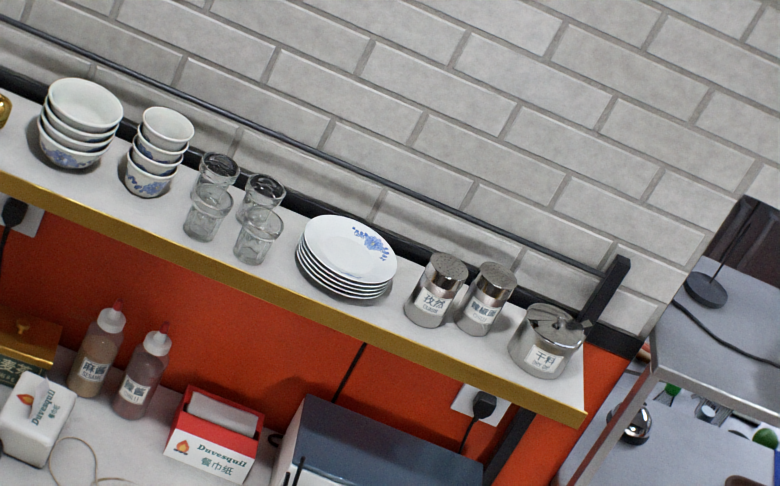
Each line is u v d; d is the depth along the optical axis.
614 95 2.585
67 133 2.490
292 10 2.549
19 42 2.615
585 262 2.746
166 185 2.628
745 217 4.801
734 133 2.601
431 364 2.586
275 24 2.564
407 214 2.724
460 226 2.728
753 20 2.502
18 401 2.668
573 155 2.643
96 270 2.830
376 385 2.912
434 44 2.561
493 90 2.597
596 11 2.511
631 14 2.509
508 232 2.692
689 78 2.560
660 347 2.759
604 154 2.638
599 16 2.515
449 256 2.616
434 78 2.591
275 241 2.636
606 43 2.538
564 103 2.596
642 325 2.802
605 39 2.537
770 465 3.278
